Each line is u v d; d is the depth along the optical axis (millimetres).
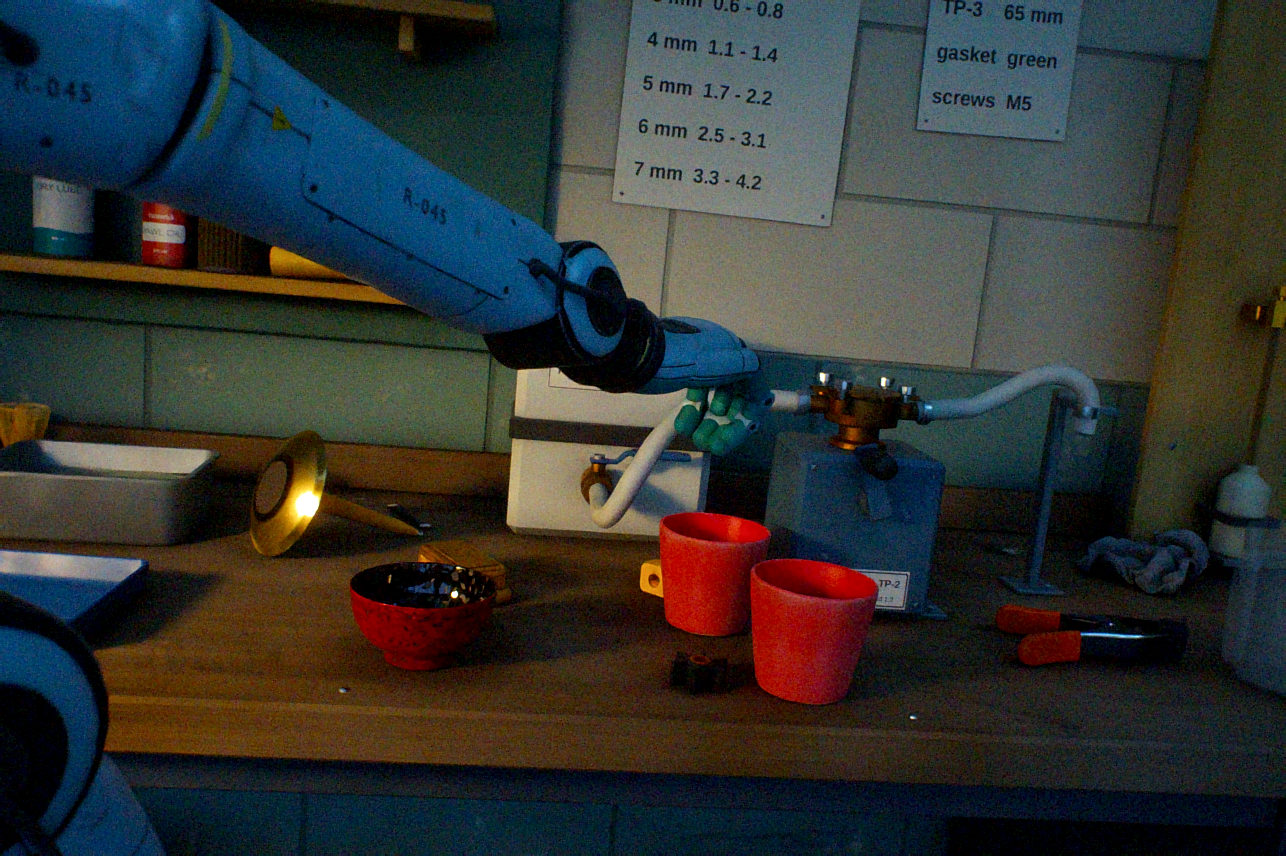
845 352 1487
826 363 1487
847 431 1098
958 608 1153
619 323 663
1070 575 1329
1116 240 1494
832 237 1456
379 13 1257
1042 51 1435
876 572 1073
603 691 852
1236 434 1412
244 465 1407
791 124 1421
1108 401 1536
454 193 547
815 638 838
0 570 966
